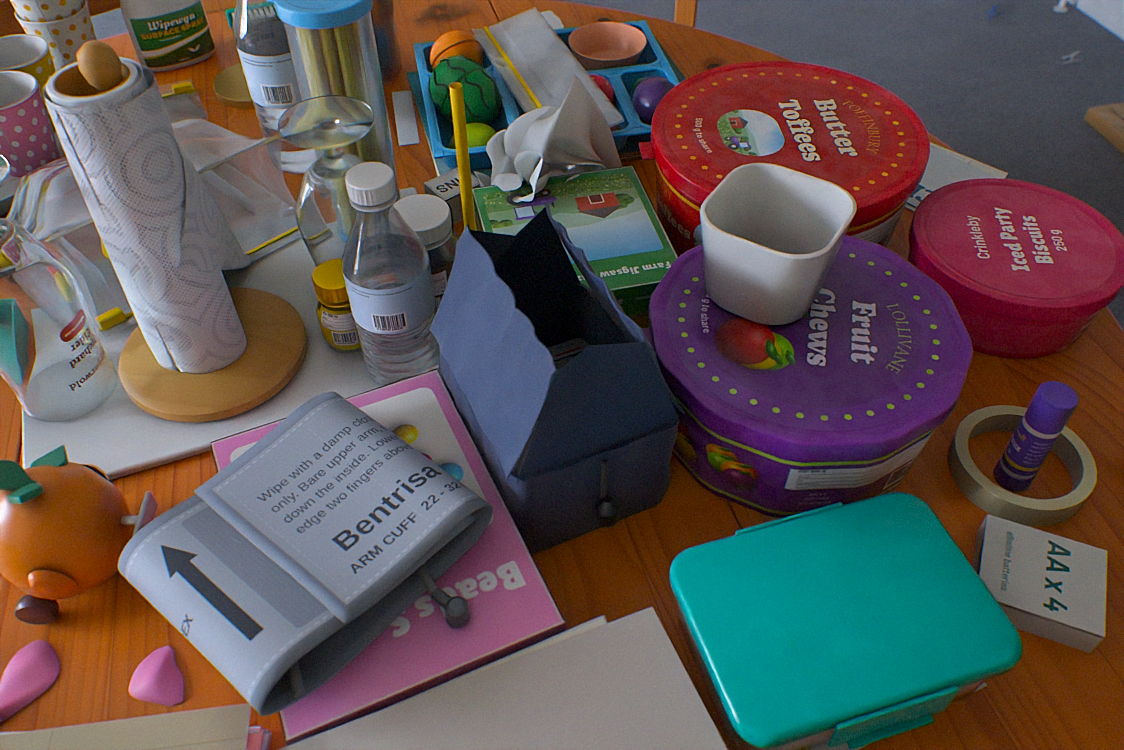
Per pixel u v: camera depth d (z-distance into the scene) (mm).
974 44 2621
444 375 649
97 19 2762
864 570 542
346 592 509
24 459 669
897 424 572
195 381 697
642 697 499
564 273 661
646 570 611
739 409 581
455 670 512
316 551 530
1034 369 731
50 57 930
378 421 635
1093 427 691
